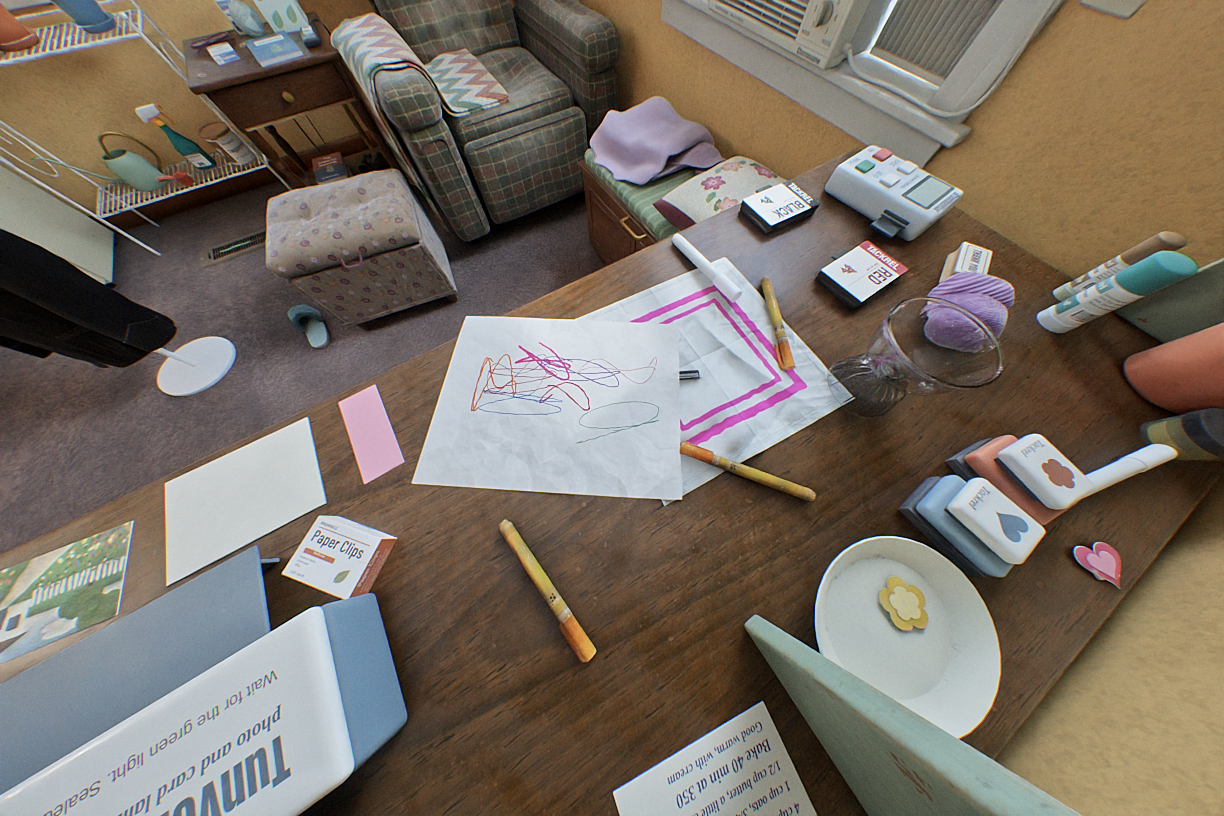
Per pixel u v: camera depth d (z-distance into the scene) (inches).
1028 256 16.99
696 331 15.09
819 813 8.64
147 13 47.25
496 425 13.24
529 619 10.50
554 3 45.33
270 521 11.74
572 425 13.22
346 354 49.84
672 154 35.86
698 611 10.56
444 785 8.92
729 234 17.84
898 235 17.55
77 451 43.71
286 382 47.88
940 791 4.19
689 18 36.21
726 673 9.89
